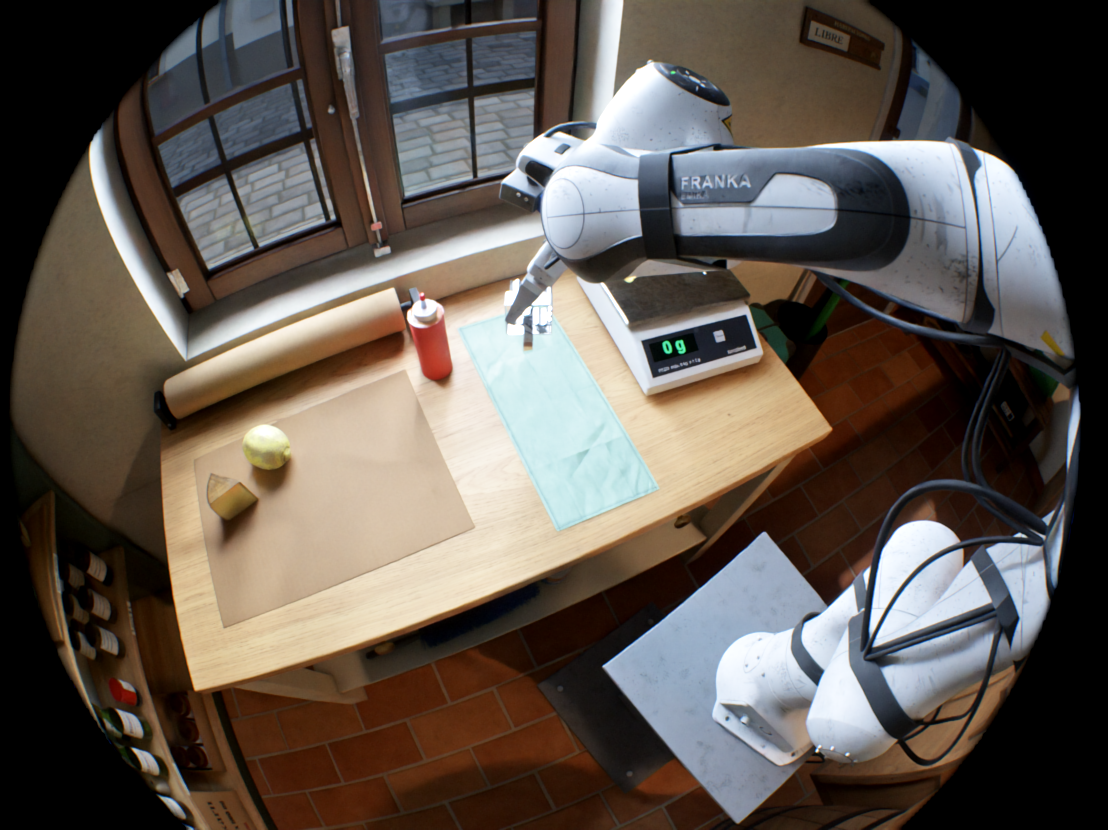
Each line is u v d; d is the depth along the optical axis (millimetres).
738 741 601
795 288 1661
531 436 871
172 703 1059
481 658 1457
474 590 733
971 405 2045
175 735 1080
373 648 1216
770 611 704
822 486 1789
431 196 938
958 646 241
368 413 885
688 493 825
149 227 649
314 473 819
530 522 792
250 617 682
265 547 746
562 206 315
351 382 919
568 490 821
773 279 1549
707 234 252
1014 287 144
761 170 215
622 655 673
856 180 180
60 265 480
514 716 1367
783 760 571
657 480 836
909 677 276
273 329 893
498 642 1486
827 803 1122
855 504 1750
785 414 913
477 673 1432
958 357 2025
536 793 1238
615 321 931
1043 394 1478
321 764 1231
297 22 514
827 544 1666
